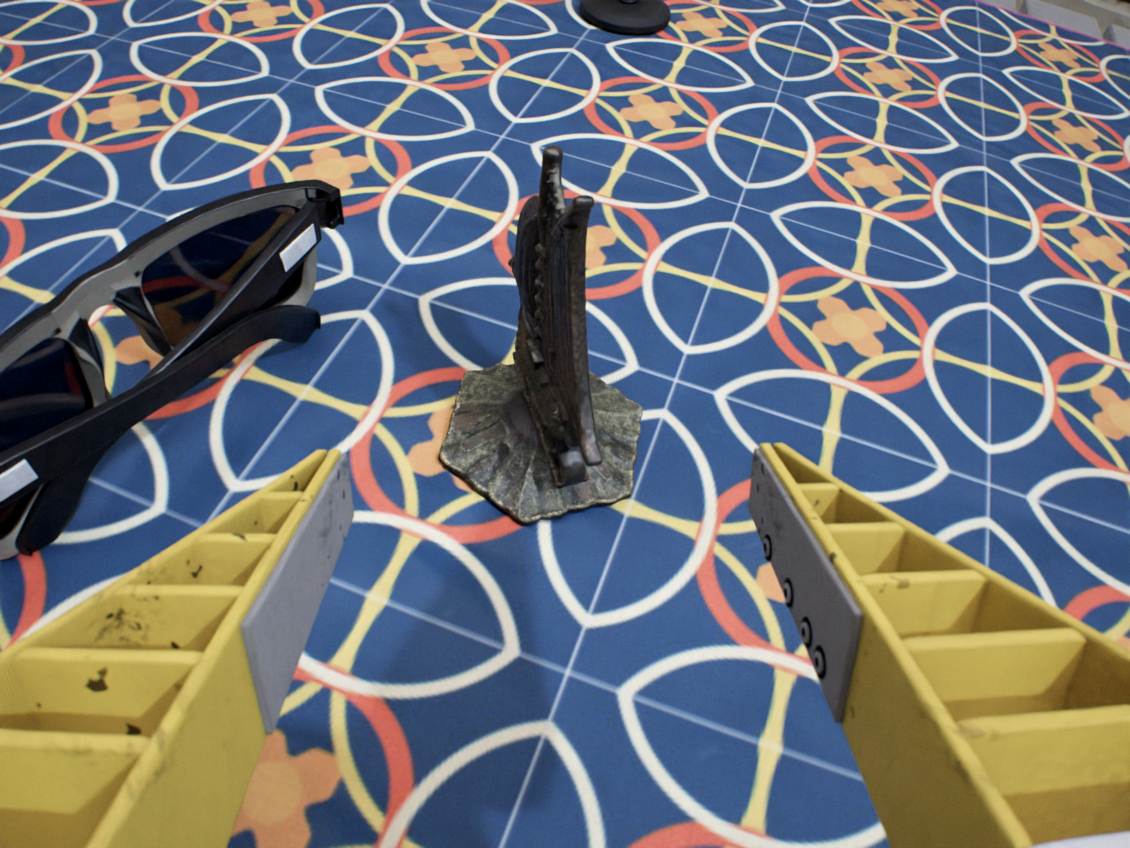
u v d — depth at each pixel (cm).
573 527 21.8
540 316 20.5
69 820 7.2
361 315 26.0
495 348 25.7
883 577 9.5
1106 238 33.4
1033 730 7.0
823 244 30.8
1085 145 38.5
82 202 28.4
